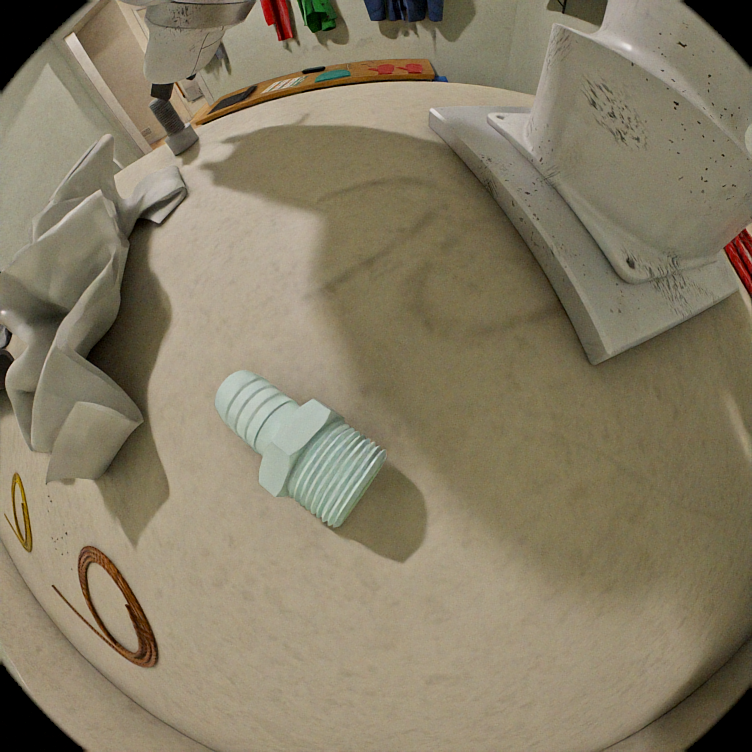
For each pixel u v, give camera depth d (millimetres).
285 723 59
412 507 86
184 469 94
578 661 60
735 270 98
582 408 89
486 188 116
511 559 78
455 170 123
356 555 83
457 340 99
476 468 88
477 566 79
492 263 106
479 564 79
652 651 51
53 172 652
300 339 104
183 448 97
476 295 103
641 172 57
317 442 66
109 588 79
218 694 63
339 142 137
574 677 57
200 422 99
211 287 115
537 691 58
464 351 98
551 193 97
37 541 84
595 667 57
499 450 88
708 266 84
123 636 70
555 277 96
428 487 87
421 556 82
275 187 130
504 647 68
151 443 98
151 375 107
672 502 74
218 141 160
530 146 100
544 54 625
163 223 136
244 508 89
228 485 92
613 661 56
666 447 81
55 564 80
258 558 84
